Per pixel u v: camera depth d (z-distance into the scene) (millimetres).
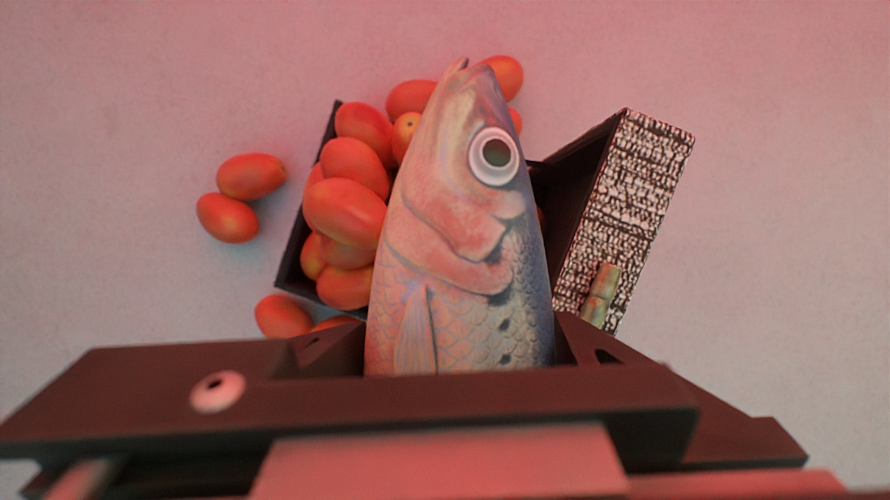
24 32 415
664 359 437
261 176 383
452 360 80
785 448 65
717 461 63
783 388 439
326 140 362
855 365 437
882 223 425
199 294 435
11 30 415
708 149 420
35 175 426
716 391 440
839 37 411
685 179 422
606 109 417
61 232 430
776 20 410
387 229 83
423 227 80
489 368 83
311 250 362
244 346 56
